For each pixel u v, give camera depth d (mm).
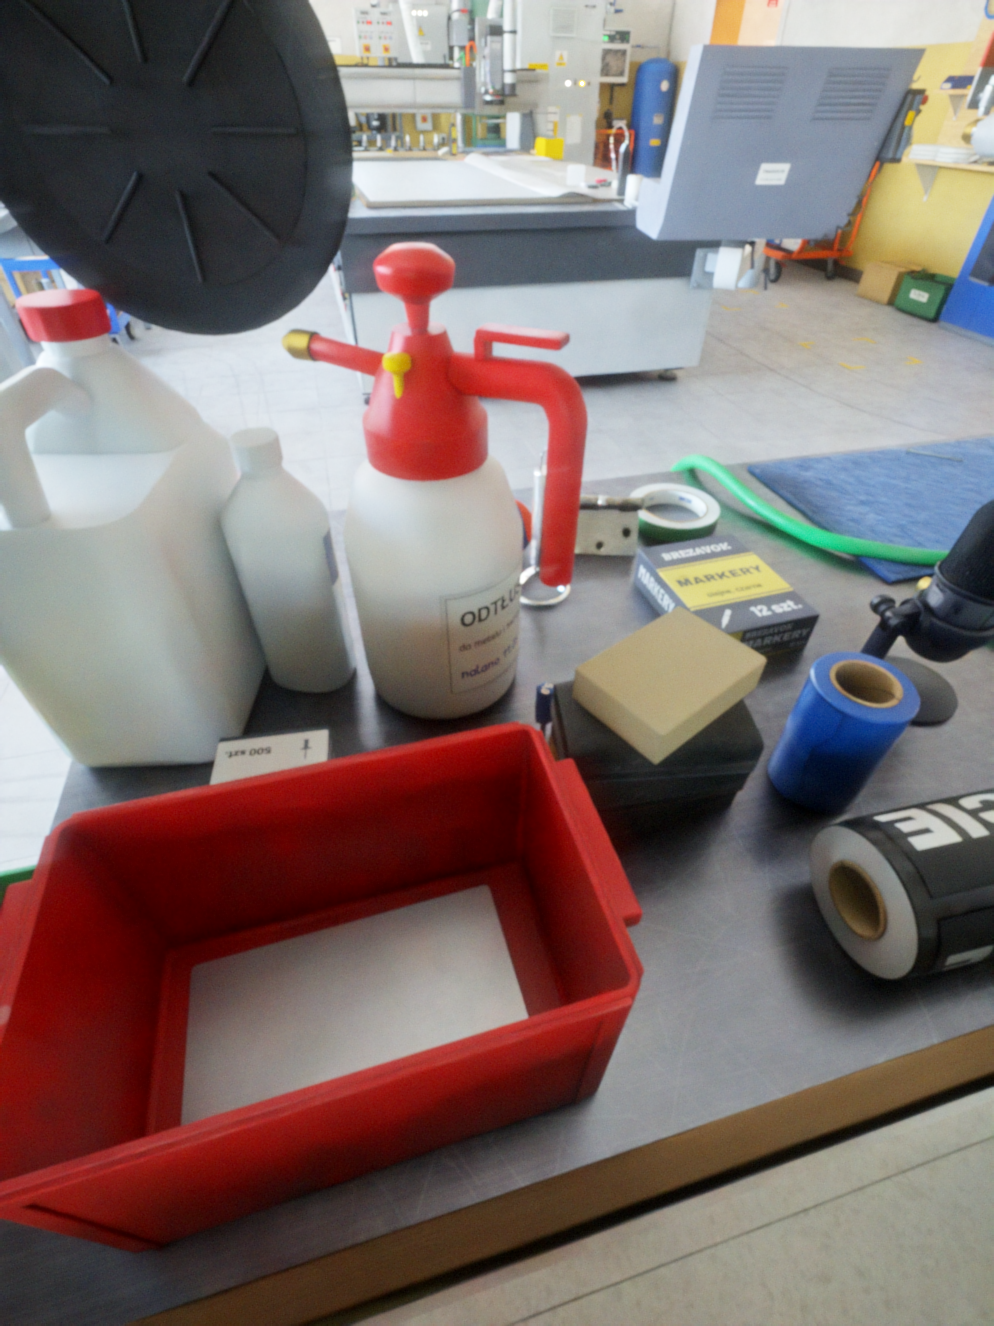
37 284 3496
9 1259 277
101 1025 286
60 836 280
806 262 6027
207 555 434
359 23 6264
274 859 343
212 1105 314
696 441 2974
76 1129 253
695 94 1756
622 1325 220
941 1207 245
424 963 366
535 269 2890
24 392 342
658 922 393
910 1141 260
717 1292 227
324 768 307
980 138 577
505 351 3117
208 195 404
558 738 400
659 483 835
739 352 4005
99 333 392
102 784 467
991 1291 227
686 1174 274
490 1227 261
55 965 259
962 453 904
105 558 353
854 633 606
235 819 312
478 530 410
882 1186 249
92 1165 193
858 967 374
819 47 1689
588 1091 313
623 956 242
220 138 386
